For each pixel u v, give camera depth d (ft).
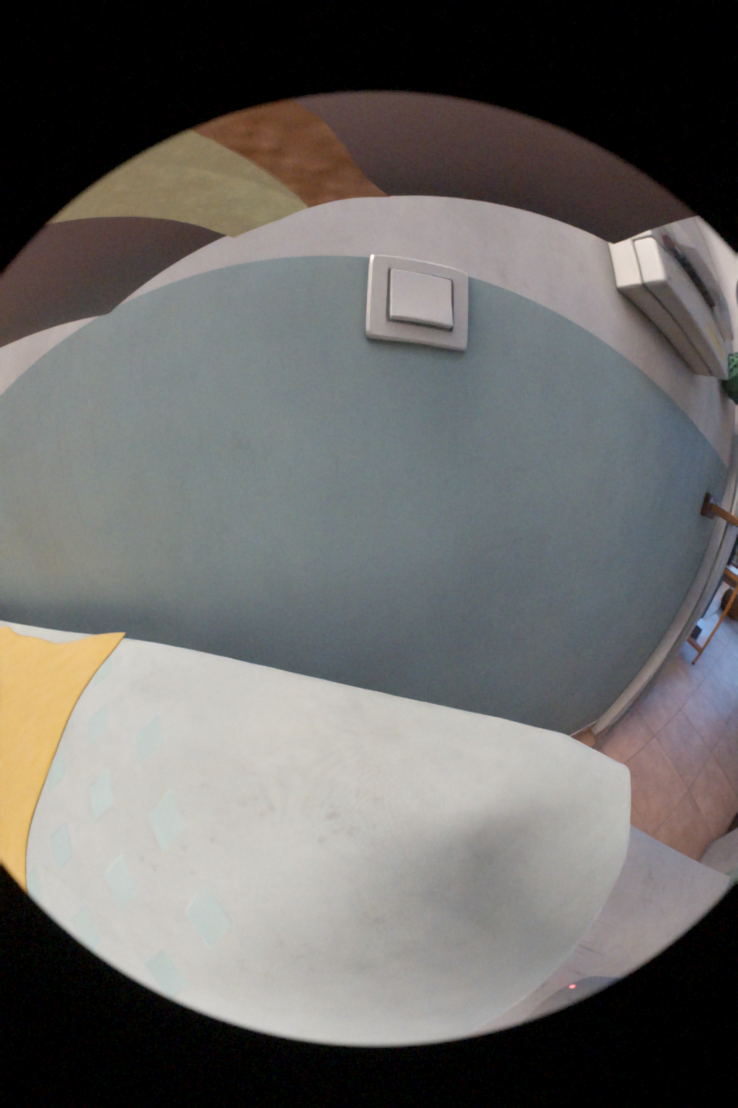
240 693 0.557
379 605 0.921
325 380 0.560
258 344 0.479
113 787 0.254
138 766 0.324
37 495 0.445
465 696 1.337
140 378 0.430
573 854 0.213
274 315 0.446
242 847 0.258
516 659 1.254
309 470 0.669
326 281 0.416
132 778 0.294
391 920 0.168
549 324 0.508
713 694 2.387
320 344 0.510
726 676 2.559
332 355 0.530
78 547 0.598
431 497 0.760
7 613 0.571
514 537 0.875
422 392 0.608
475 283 0.443
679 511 1.000
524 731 0.486
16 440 0.297
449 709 0.561
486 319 0.507
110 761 0.300
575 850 0.219
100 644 0.578
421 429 0.659
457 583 0.930
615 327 0.485
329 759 0.444
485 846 0.278
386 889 0.222
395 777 0.417
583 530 0.916
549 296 0.453
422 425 0.653
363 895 0.211
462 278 0.422
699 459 0.829
